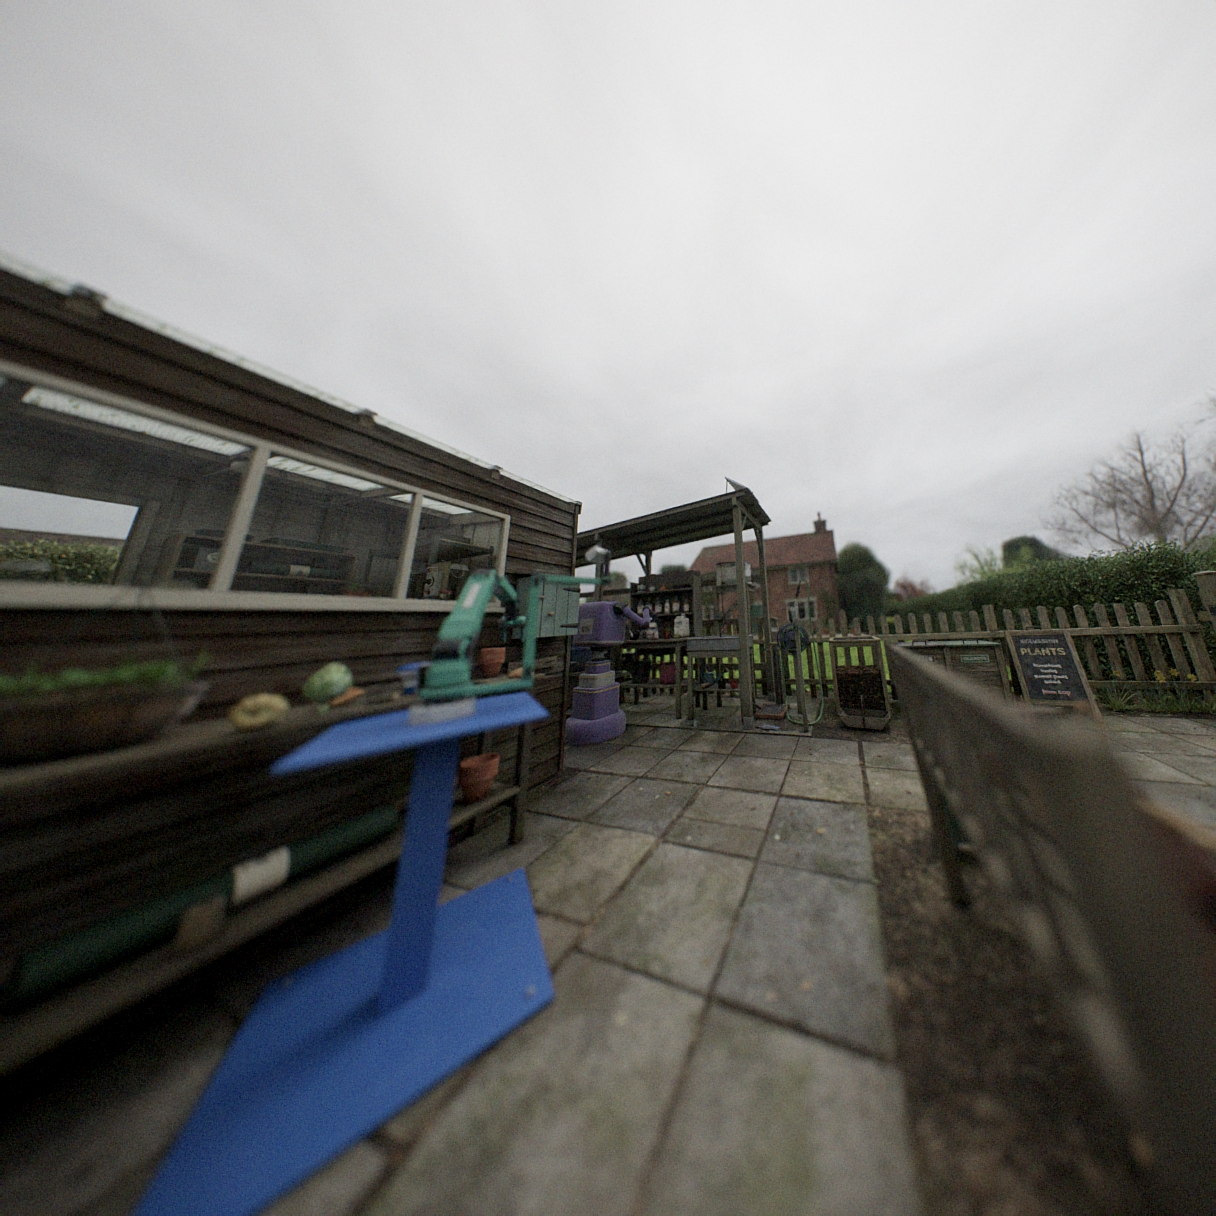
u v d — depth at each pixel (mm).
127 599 926
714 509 3818
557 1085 703
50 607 851
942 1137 608
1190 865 538
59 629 855
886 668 5724
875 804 1681
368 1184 588
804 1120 635
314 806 1216
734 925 1057
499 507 2044
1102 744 260
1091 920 271
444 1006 852
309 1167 601
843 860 1306
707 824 1588
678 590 4131
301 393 1312
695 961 946
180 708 827
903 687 1201
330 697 1050
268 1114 672
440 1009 846
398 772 1448
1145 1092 279
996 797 518
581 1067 730
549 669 2241
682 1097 675
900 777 1944
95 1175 613
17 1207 582
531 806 1836
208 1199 572
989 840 599
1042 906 404
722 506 3776
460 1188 578
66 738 696
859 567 28138
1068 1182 554
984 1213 529
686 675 6165
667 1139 621
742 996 851
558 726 2260
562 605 2185
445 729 913
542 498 2354
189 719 1011
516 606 1629
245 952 1045
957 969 891
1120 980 250
